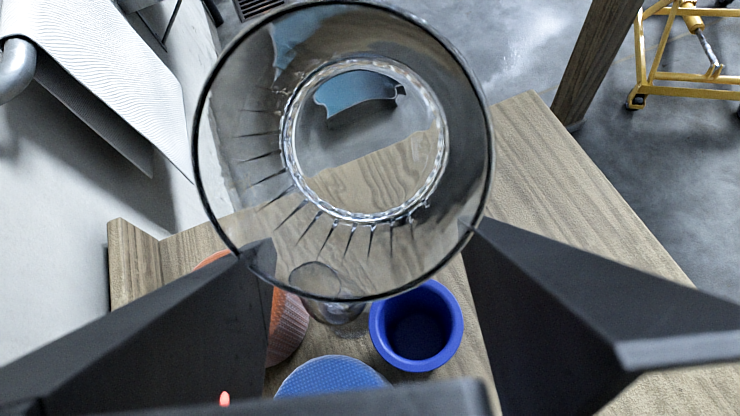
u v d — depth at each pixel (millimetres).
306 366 345
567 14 1818
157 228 647
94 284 454
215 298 95
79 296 424
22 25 394
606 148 1486
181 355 78
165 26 1181
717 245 1274
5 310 337
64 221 447
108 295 469
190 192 848
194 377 81
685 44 1644
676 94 1412
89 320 424
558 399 60
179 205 766
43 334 363
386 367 437
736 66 1561
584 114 1473
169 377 73
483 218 121
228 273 104
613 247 459
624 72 1627
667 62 1618
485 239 95
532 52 1748
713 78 1360
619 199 483
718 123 1464
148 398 67
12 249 367
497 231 101
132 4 884
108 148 599
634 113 1535
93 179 532
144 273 486
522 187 509
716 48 1613
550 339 60
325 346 457
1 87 366
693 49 1627
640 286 55
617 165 1449
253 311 117
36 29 406
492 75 1723
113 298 436
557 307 55
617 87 1600
